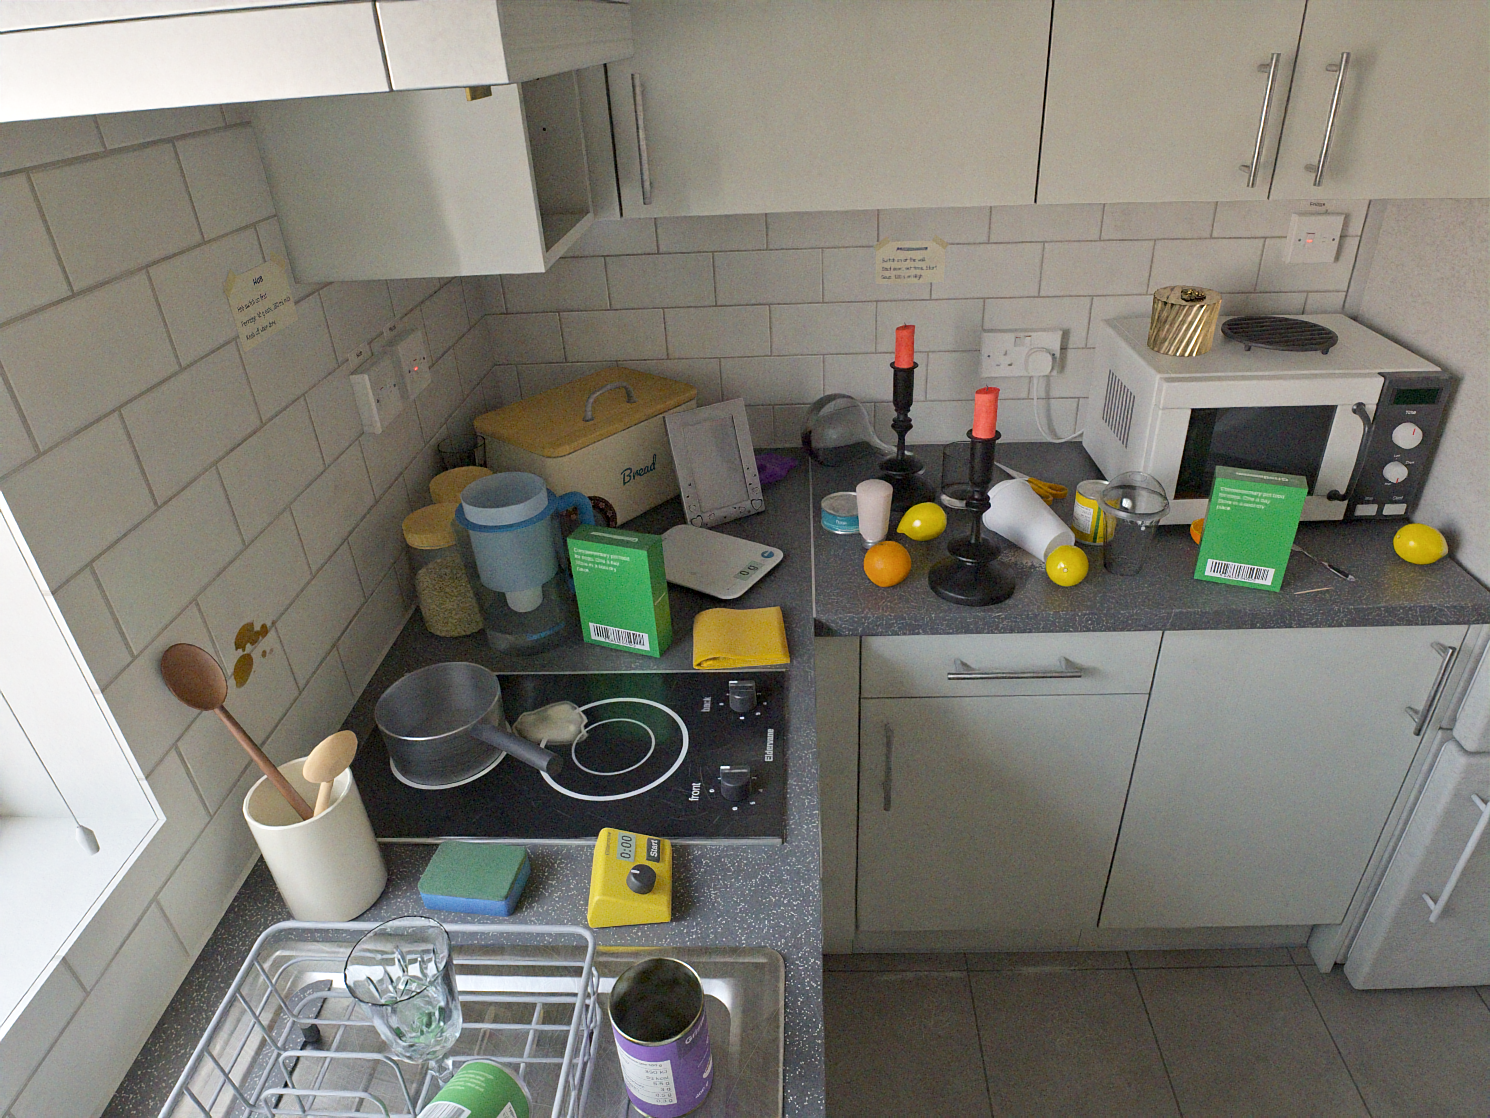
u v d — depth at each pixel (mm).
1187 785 1543
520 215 1040
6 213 676
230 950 881
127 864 799
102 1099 748
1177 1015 1734
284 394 1062
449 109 985
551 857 971
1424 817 1504
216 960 871
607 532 1229
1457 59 1195
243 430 981
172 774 857
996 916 1725
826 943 1869
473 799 1041
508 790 1052
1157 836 1606
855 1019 1762
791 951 862
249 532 990
